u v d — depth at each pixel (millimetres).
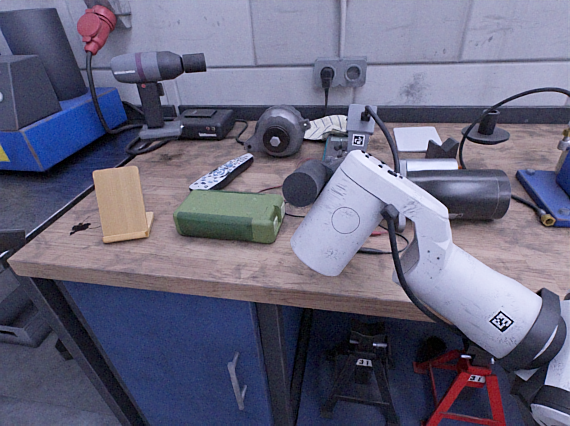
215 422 906
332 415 1039
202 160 914
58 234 668
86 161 949
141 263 584
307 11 954
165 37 1066
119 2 981
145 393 883
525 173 729
